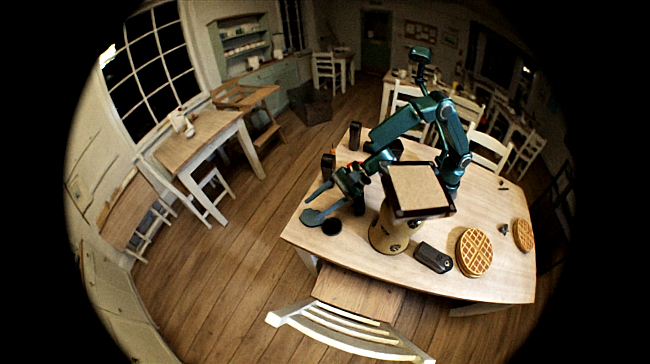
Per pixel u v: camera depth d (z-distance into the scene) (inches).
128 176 36.07
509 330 15.65
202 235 53.27
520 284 10.10
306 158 74.13
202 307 36.58
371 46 142.28
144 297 33.39
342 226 21.40
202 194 42.95
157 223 49.20
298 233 21.20
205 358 24.88
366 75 155.30
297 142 82.09
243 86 61.13
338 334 11.73
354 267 18.00
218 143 43.30
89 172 18.81
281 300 39.88
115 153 30.15
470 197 21.88
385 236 17.10
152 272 41.51
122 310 16.31
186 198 42.77
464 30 72.17
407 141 31.41
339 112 99.18
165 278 40.97
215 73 62.54
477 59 93.69
